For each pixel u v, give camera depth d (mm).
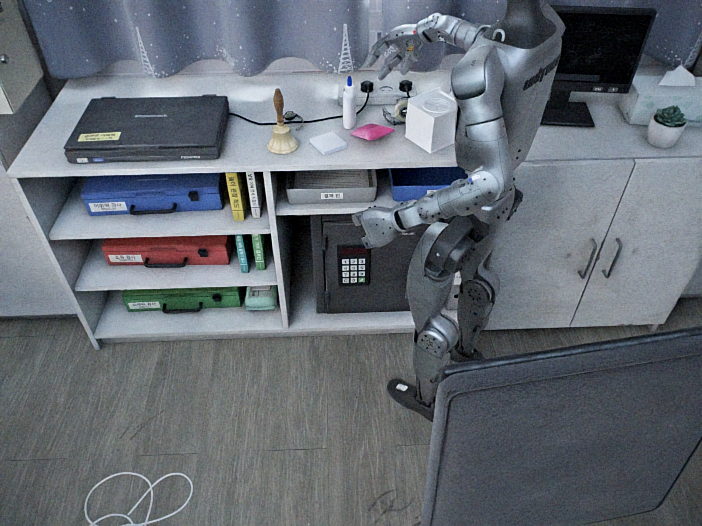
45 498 1579
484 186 1038
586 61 1516
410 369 1883
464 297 1690
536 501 883
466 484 801
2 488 1599
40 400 1802
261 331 1911
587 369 704
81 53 1635
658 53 1736
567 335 1984
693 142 1533
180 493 1588
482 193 1047
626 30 1452
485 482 808
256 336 1973
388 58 1556
